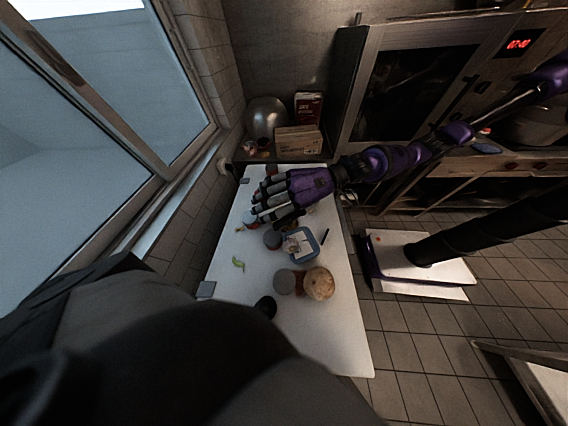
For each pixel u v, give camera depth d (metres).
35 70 0.306
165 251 0.490
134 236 0.451
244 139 1.184
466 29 0.512
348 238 0.592
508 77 1.069
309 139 0.886
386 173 0.440
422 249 0.931
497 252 1.290
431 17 0.861
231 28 0.929
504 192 1.492
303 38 0.952
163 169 0.563
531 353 0.711
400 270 0.995
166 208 0.537
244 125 1.238
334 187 0.435
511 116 1.015
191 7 0.607
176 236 0.536
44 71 0.313
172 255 0.518
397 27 0.514
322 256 0.535
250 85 1.177
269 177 0.404
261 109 0.980
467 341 0.945
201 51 0.673
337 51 0.913
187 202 0.589
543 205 0.494
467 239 0.701
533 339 0.934
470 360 0.892
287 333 0.403
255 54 1.024
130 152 0.481
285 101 1.262
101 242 0.406
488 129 0.952
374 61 0.592
